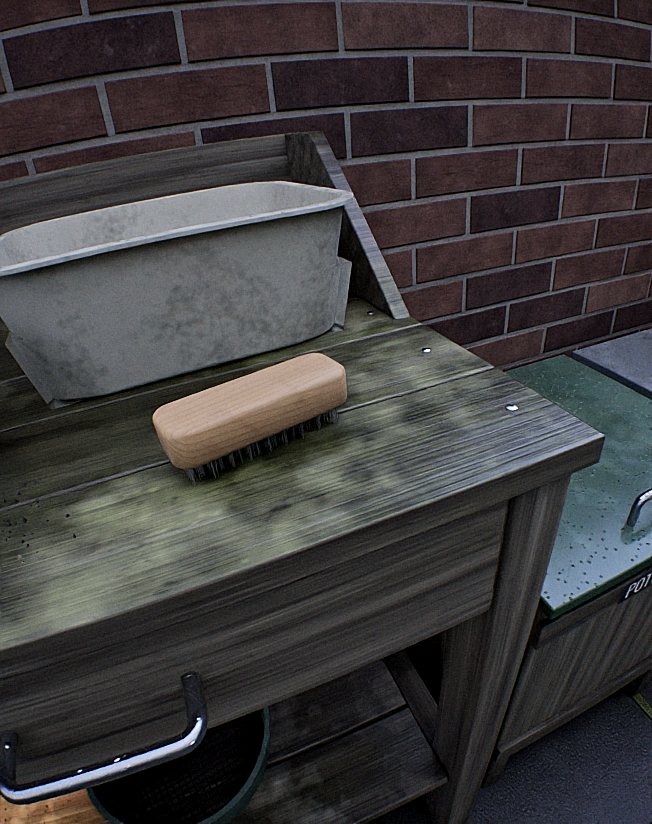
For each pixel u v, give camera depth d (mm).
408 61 680
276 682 303
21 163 566
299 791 595
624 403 767
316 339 444
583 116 826
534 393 329
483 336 992
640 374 841
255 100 633
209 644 261
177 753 230
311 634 291
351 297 537
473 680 442
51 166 581
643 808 729
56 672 230
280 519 247
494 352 1025
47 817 567
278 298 396
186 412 270
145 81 574
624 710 891
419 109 720
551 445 278
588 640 611
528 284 970
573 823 735
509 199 857
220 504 262
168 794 596
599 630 609
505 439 288
